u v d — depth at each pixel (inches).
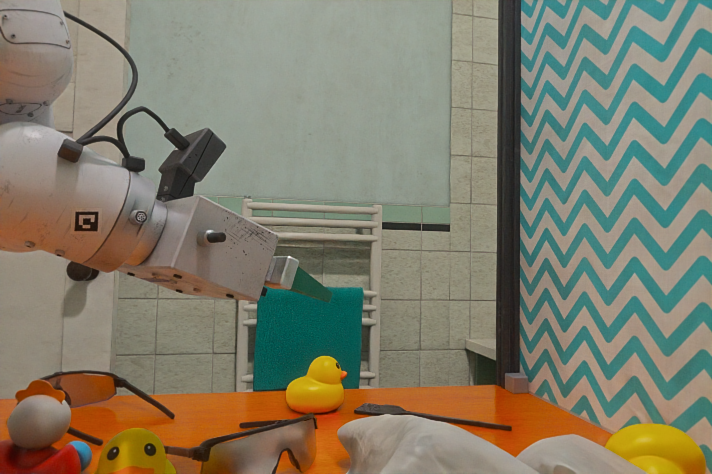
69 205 12.66
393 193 61.15
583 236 27.32
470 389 32.93
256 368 53.05
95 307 46.99
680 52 21.31
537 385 31.32
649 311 22.57
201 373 55.23
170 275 14.77
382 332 59.74
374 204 60.33
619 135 24.80
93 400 27.74
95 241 13.35
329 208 55.91
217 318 55.85
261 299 53.46
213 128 57.01
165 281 16.51
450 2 63.90
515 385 32.08
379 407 27.69
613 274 24.92
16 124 12.46
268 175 58.07
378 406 27.88
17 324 46.41
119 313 53.75
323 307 54.92
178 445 21.95
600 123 26.22
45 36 12.62
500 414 27.52
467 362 61.82
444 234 61.96
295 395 26.66
